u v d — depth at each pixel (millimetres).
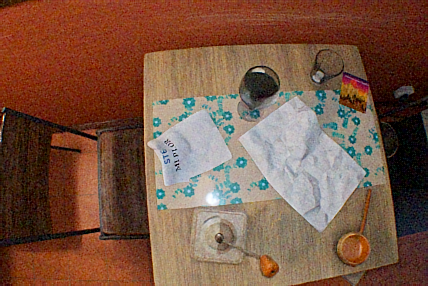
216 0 584
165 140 660
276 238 636
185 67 726
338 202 647
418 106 1505
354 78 722
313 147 677
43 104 1050
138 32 679
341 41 780
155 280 616
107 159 969
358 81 721
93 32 645
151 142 651
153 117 696
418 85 1162
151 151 679
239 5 608
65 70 812
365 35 740
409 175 1334
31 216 656
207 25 683
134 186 950
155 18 630
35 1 491
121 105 1195
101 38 678
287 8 622
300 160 666
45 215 706
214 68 725
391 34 727
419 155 1243
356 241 615
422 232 1344
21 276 1296
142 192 946
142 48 761
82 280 1301
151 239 636
